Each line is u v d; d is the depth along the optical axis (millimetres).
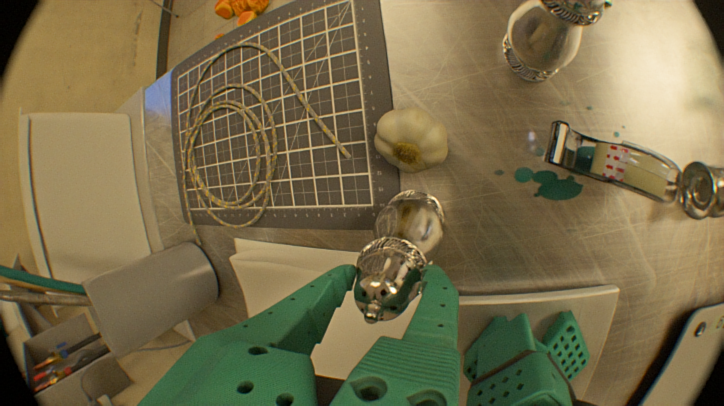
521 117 168
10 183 533
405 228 141
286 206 250
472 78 175
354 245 236
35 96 624
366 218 223
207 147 277
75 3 668
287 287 268
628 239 149
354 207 225
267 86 232
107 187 360
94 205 331
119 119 379
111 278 203
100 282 190
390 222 149
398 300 96
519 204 181
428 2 171
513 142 174
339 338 259
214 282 316
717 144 90
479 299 193
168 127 307
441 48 177
